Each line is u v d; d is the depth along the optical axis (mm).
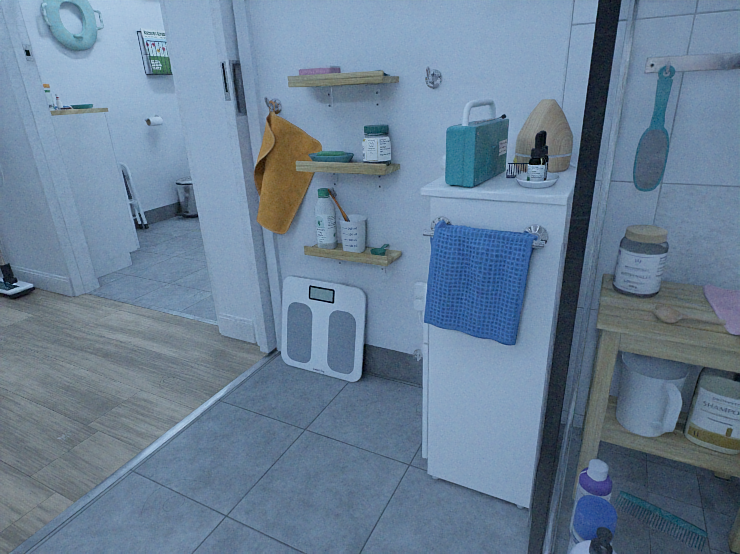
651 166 900
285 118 1302
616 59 322
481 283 780
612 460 1106
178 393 1421
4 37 1770
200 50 1352
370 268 1351
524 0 945
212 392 1418
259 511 1008
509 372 880
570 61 938
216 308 1729
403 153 1180
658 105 866
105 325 1868
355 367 1418
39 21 2542
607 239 1024
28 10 2489
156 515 1010
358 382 1436
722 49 827
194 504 1033
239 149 1340
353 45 1140
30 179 1989
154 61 3105
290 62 1234
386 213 1263
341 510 1002
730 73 834
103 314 1965
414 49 1078
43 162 1952
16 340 1781
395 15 1070
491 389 911
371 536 941
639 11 861
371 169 1132
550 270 776
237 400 1376
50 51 2610
